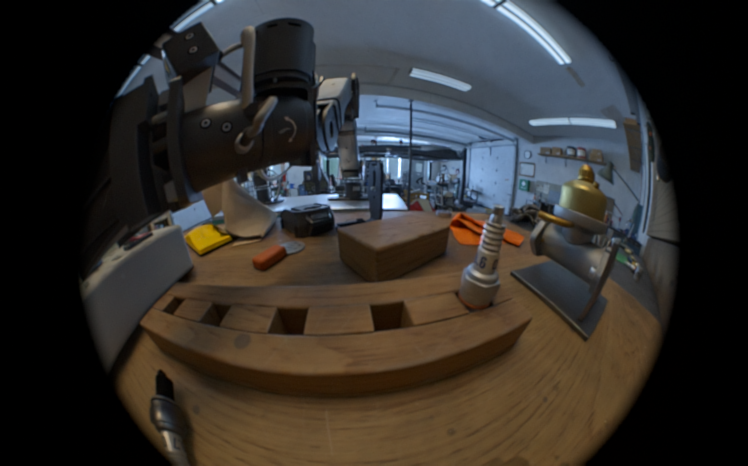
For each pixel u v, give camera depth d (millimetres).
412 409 56
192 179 57
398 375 58
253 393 52
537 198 3869
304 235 259
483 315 76
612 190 1198
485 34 655
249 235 242
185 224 3473
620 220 989
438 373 65
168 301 58
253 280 148
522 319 68
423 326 74
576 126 1444
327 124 162
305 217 255
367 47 1345
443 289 100
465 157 4262
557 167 2853
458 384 66
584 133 1428
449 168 8991
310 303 87
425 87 2524
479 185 6684
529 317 68
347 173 560
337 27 861
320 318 77
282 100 82
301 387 54
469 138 6067
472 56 1194
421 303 89
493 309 79
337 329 72
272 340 61
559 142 2488
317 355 58
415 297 94
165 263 89
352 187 598
